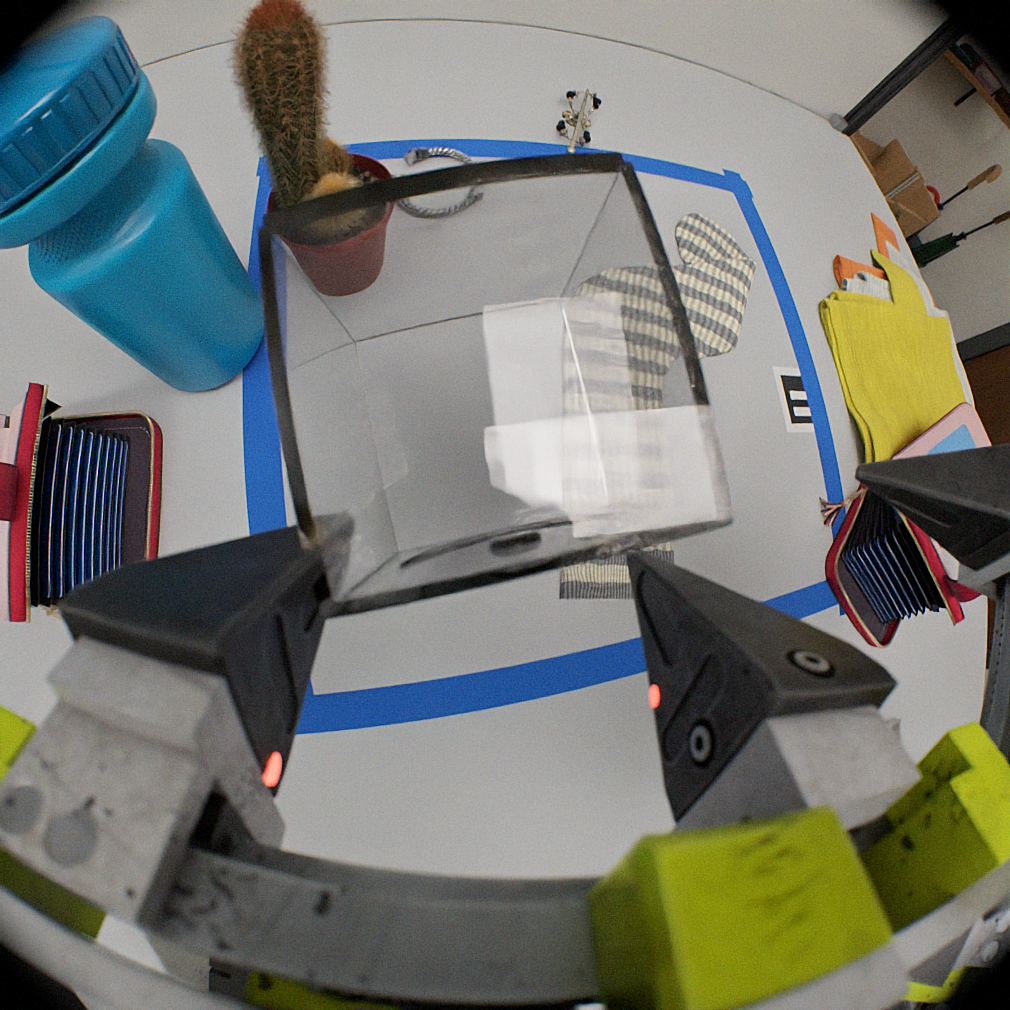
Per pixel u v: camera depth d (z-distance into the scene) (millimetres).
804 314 296
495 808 220
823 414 287
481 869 214
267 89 100
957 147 629
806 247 308
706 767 56
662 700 75
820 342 296
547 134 268
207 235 131
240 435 214
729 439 267
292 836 197
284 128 123
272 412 218
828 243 318
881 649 283
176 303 135
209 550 64
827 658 53
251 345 203
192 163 217
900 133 672
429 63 259
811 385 287
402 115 249
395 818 210
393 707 216
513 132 263
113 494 187
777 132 331
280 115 114
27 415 125
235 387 215
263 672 52
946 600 214
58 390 191
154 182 97
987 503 74
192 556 60
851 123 348
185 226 115
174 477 205
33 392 128
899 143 655
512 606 232
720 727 55
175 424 207
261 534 76
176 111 216
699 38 286
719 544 258
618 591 238
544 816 224
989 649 905
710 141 302
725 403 269
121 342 138
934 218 659
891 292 299
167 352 157
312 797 203
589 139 266
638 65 302
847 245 325
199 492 207
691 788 58
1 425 159
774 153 322
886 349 290
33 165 51
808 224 315
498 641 229
